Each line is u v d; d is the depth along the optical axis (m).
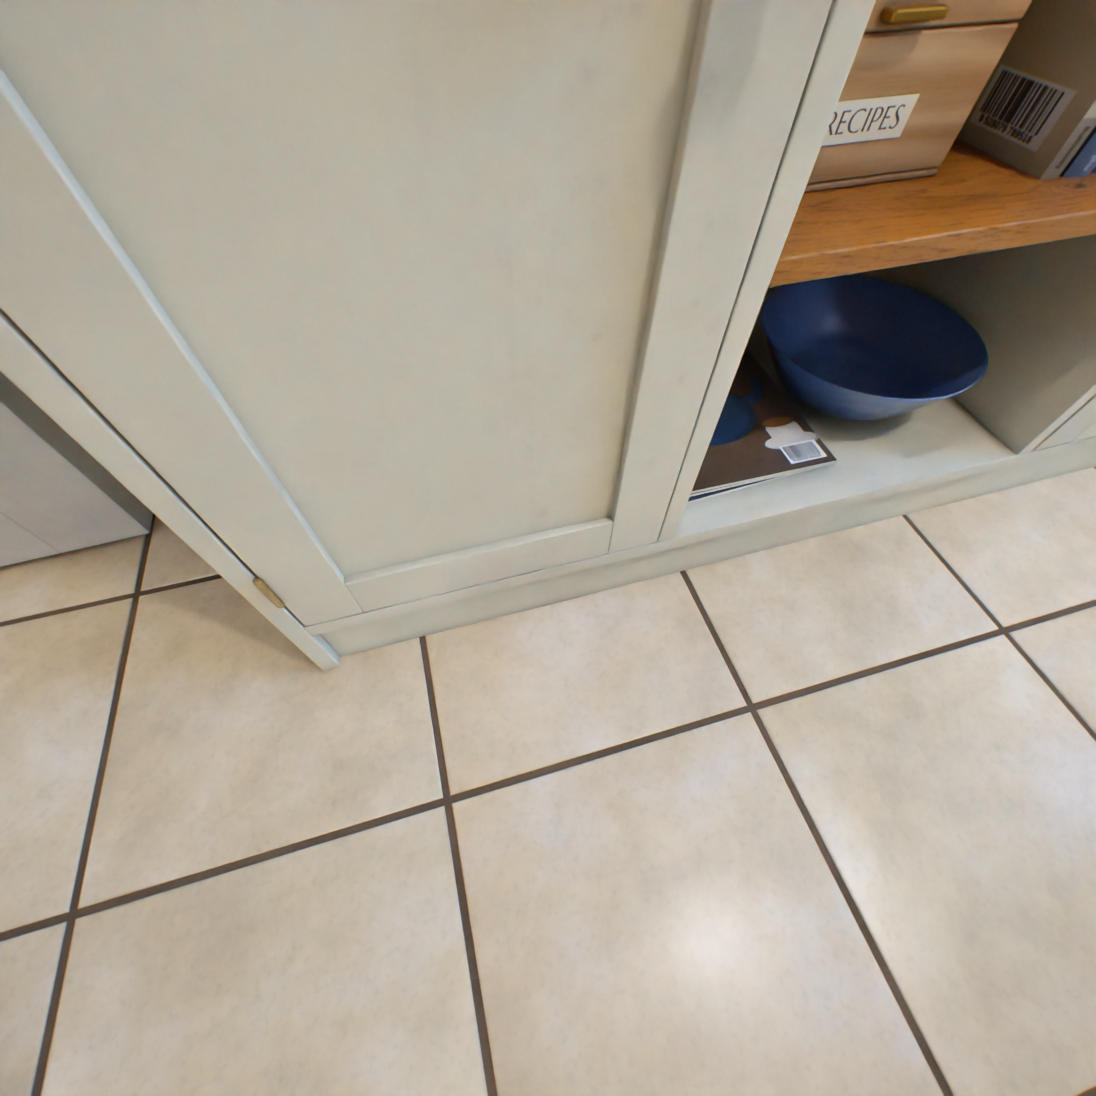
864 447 0.606
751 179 0.249
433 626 0.565
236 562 0.372
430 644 0.574
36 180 0.180
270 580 0.400
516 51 0.193
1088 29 0.318
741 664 0.561
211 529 0.343
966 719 0.527
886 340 0.670
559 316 0.290
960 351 0.599
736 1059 0.384
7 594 0.610
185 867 0.453
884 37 0.284
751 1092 0.374
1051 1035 0.391
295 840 0.465
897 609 0.600
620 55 0.202
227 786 0.490
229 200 0.206
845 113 0.310
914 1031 0.394
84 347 0.228
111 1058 0.383
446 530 0.423
